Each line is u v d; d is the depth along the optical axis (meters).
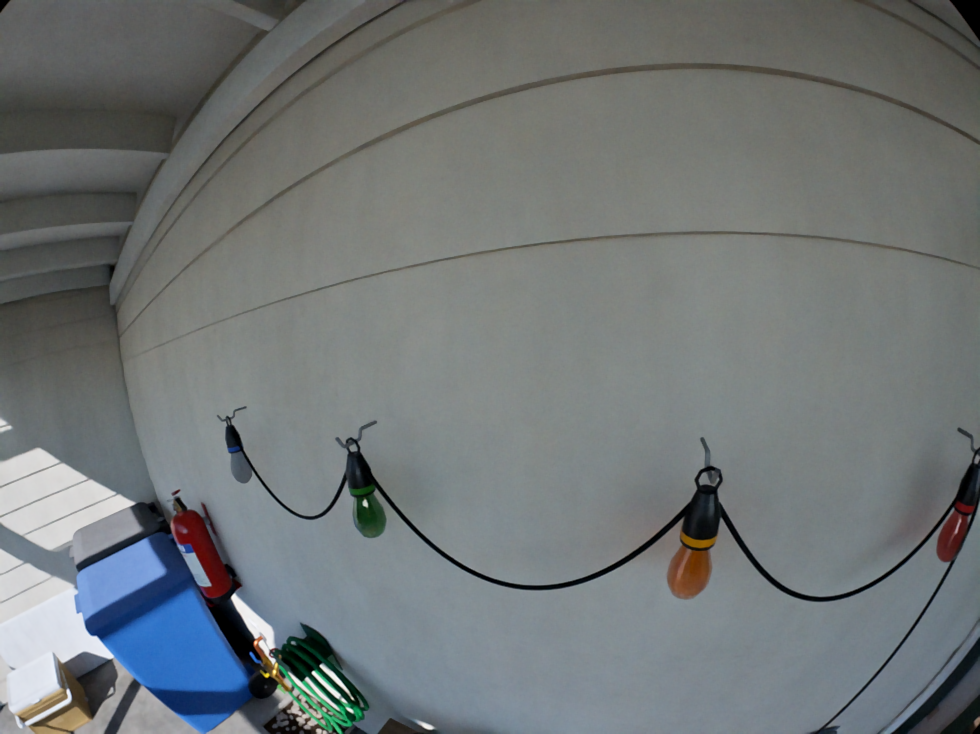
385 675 0.679
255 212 0.485
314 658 0.729
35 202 0.374
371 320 0.411
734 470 0.269
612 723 0.402
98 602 0.608
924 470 0.147
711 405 0.265
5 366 0.651
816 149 0.161
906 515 0.160
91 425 1.311
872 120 0.110
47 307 0.948
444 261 0.355
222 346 0.616
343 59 0.337
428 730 0.721
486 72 0.274
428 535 0.444
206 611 1.048
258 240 0.490
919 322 0.139
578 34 0.224
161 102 0.458
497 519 0.391
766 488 0.254
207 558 0.896
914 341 0.146
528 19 0.239
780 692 0.250
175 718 0.757
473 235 0.326
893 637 0.147
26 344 0.811
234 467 0.704
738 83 0.179
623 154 0.250
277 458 0.587
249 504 0.724
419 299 0.376
